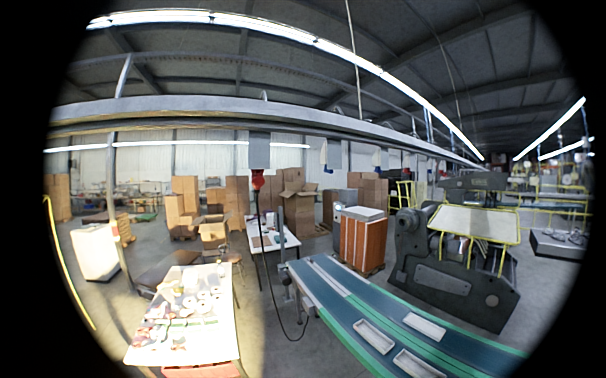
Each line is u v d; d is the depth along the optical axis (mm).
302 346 1135
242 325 1324
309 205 4357
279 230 1859
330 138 826
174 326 551
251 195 10821
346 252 2846
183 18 956
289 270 1580
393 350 530
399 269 2047
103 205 3849
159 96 330
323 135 757
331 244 3955
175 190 3717
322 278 1410
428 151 1328
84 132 206
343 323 812
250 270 2608
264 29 1553
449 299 1281
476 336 398
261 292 2023
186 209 3894
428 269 1598
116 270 1255
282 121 615
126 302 889
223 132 9670
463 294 1120
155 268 1455
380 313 860
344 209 2988
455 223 1523
